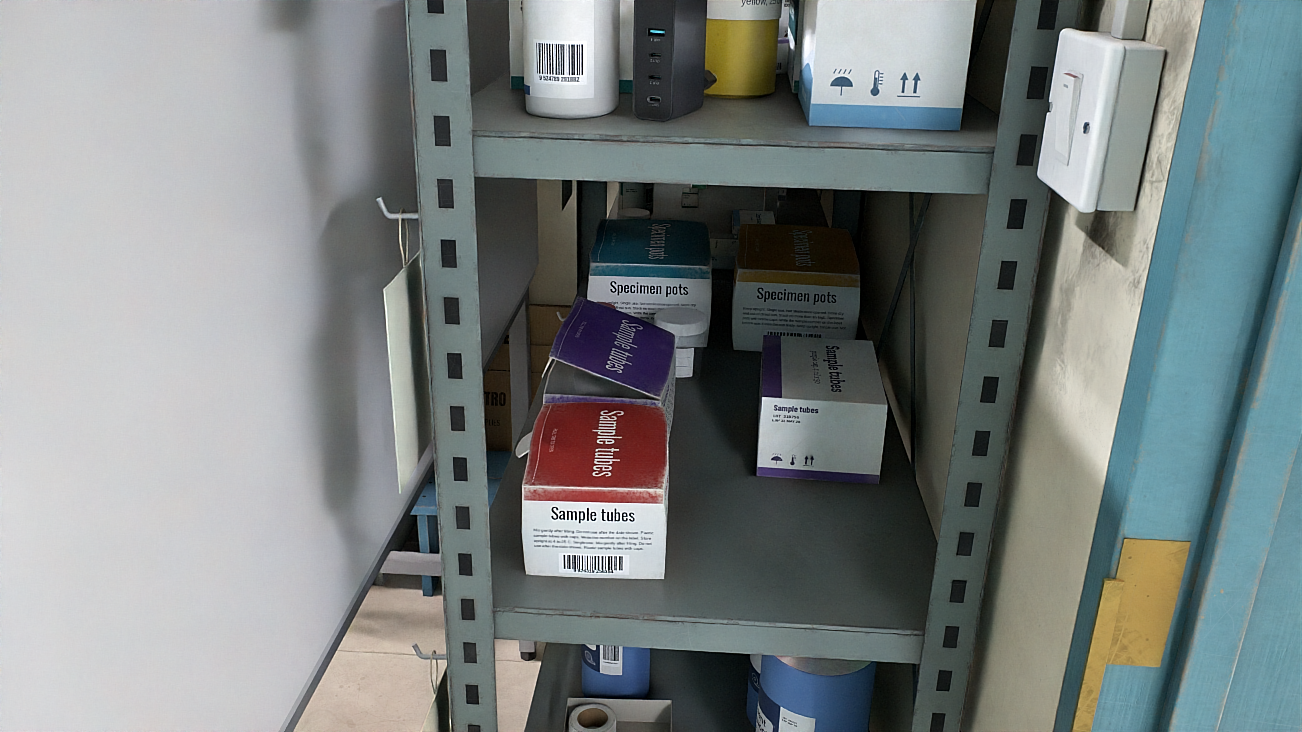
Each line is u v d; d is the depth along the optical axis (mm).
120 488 544
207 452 638
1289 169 484
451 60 656
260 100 690
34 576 477
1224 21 468
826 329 1293
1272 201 490
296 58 746
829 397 987
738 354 1304
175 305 592
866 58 696
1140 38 557
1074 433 637
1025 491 728
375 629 2185
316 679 885
